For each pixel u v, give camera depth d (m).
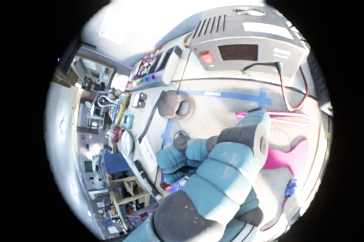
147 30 0.188
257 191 0.073
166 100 0.170
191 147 0.055
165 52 0.192
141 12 0.099
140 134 0.236
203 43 0.077
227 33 0.059
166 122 0.178
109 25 0.101
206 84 0.138
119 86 0.357
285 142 0.065
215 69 0.123
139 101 0.223
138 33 0.197
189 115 0.139
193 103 0.140
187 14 0.122
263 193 0.068
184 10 0.108
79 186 1.401
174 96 0.159
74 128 1.847
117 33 0.165
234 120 0.107
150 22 0.151
